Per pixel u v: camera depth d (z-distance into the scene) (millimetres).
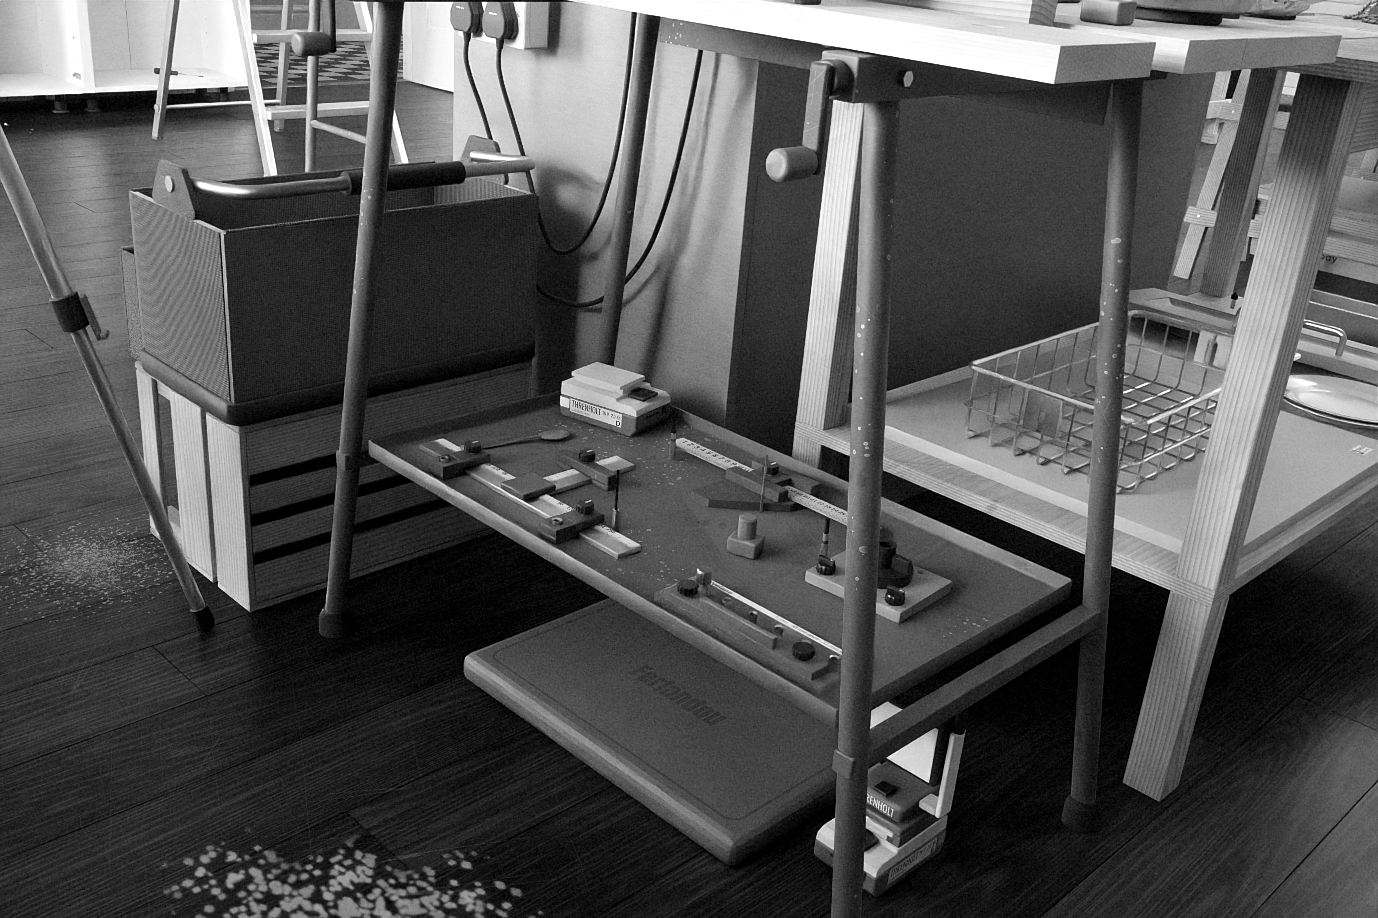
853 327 1642
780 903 1259
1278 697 1668
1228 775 1505
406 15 5802
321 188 1512
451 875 1260
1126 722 1589
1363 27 1537
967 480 1561
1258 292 1245
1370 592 1958
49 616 1624
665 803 1340
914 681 1153
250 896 1214
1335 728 1612
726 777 1374
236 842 1279
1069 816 1392
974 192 1977
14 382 2306
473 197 1865
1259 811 1448
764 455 1587
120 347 2505
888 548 1288
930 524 1435
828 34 900
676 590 1239
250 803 1333
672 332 1771
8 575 1706
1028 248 2143
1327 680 1715
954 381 1885
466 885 1249
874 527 1003
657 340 1795
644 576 1297
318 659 1582
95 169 3839
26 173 3730
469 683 1559
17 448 2060
